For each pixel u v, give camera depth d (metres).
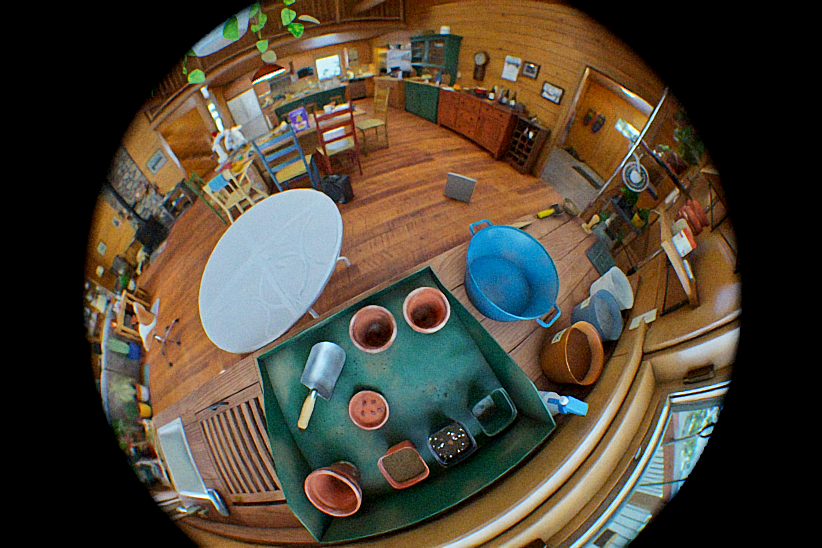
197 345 1.219
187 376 1.056
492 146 2.314
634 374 0.223
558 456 0.221
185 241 1.860
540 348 0.475
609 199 0.683
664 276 0.314
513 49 0.973
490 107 1.825
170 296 1.423
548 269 0.466
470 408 0.376
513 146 2.214
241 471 0.286
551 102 1.288
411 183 2.077
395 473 0.295
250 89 2.036
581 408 0.234
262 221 0.902
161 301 1.376
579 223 0.708
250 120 2.892
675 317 0.179
